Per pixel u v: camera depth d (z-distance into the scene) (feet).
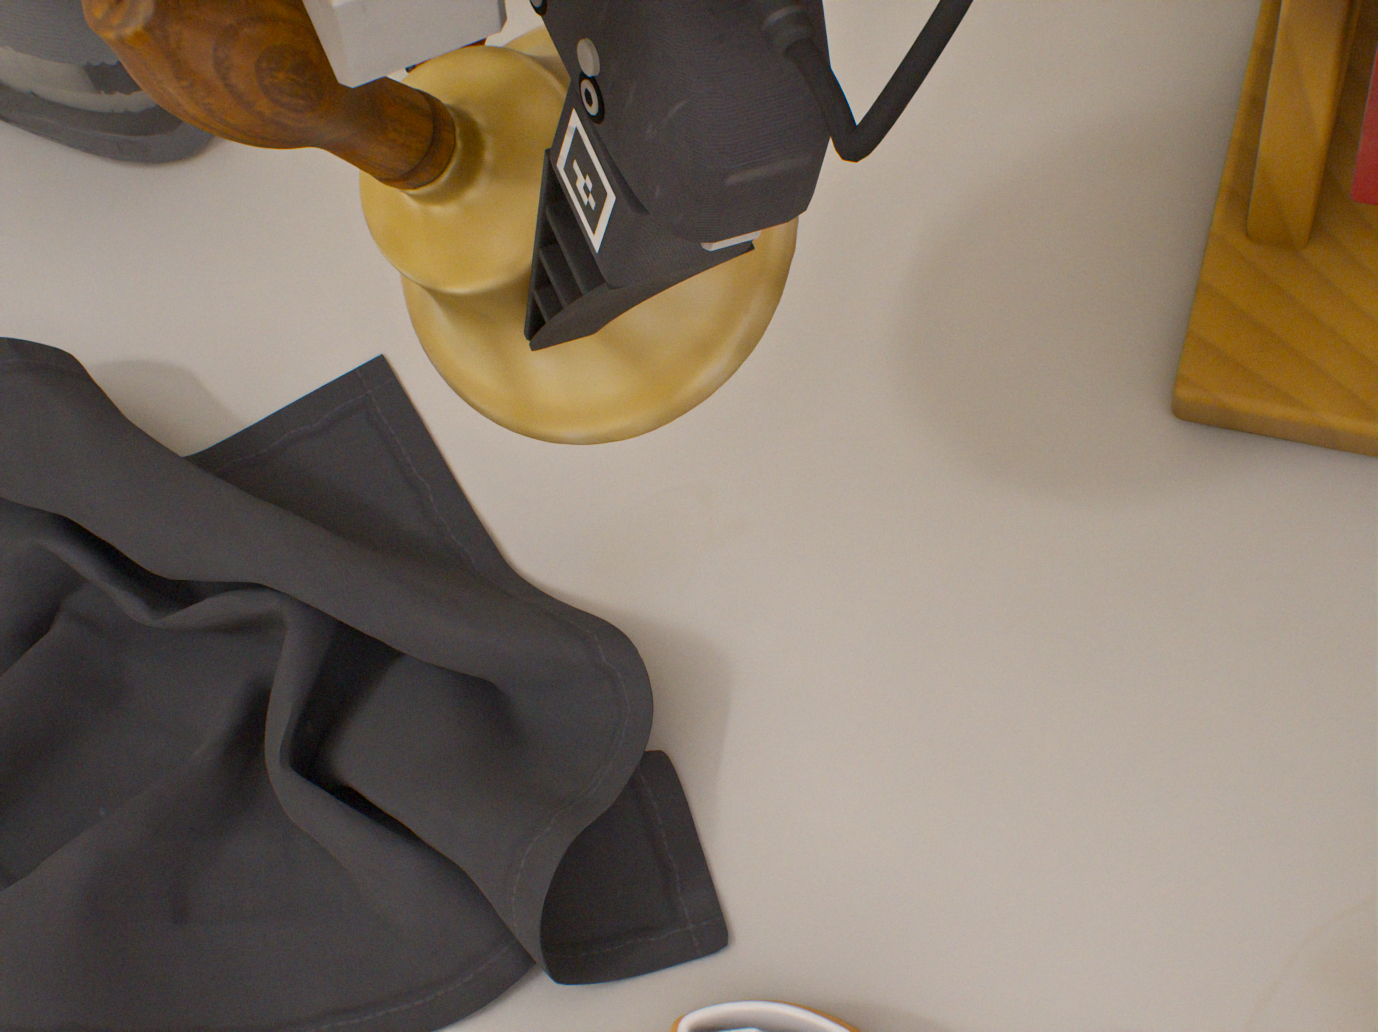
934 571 2.570
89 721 2.569
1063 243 2.658
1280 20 2.408
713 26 1.671
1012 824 2.495
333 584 2.476
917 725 2.528
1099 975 2.449
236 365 2.683
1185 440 2.591
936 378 2.627
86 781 2.561
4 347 2.555
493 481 2.628
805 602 2.571
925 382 2.627
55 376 2.552
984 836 2.493
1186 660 2.528
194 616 2.508
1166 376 2.611
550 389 2.140
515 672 2.499
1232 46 2.707
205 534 2.487
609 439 2.158
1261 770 2.493
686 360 2.120
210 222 2.730
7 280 2.727
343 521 2.611
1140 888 2.470
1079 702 2.524
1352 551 2.547
